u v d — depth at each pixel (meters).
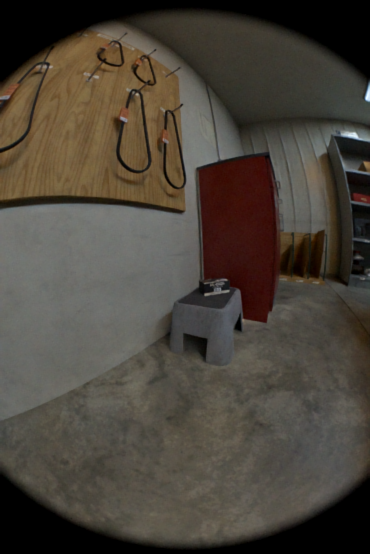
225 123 1.242
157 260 0.661
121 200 0.463
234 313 0.576
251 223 0.714
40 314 0.288
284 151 1.498
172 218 0.710
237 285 0.835
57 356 0.320
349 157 0.854
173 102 0.525
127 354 0.554
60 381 0.312
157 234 0.644
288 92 0.650
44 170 0.220
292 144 1.383
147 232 0.597
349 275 1.116
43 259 0.292
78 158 0.291
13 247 0.212
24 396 0.185
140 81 0.307
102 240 0.444
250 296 0.801
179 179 0.684
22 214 0.216
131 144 0.425
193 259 0.892
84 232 0.388
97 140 0.315
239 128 1.751
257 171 0.616
